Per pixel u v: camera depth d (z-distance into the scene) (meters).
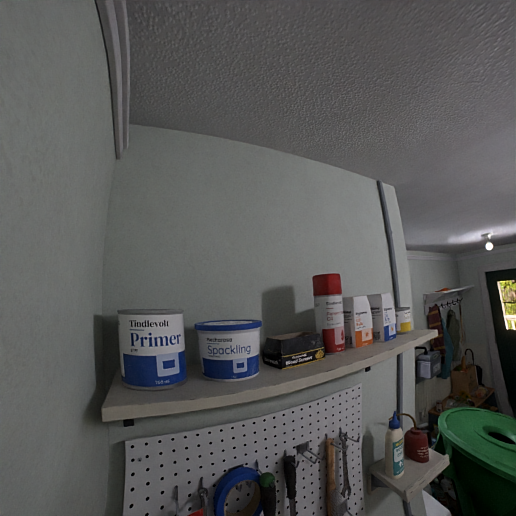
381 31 0.319
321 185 0.745
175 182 0.540
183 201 0.541
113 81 0.286
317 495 0.503
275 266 0.614
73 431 0.205
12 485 0.123
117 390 0.293
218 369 0.364
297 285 0.631
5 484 0.117
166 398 0.282
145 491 0.357
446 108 0.479
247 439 0.465
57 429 0.172
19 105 0.111
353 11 0.292
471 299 3.002
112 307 0.430
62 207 0.190
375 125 0.573
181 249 0.518
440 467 0.582
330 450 0.524
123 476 0.364
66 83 0.160
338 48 0.355
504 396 2.526
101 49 0.229
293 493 0.449
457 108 0.476
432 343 2.285
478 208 1.204
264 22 0.309
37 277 0.145
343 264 0.719
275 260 0.617
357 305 0.557
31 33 0.118
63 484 0.188
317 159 0.750
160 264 0.492
